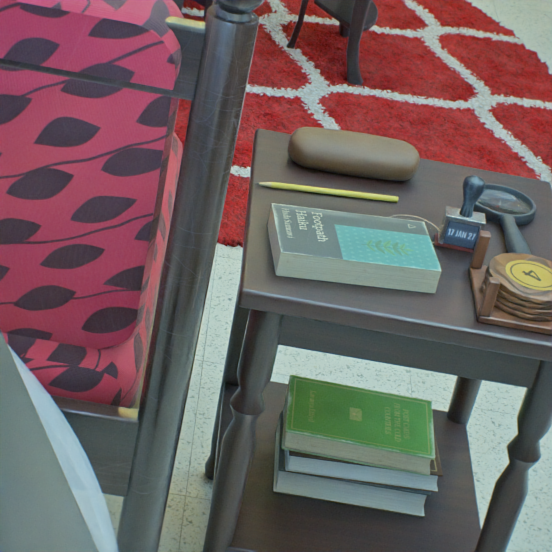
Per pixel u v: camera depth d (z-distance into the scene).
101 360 1.537
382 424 1.811
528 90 3.556
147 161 1.375
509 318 1.542
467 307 1.561
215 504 1.673
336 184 1.754
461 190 1.804
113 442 1.514
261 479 1.823
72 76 1.316
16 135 1.365
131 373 1.553
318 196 1.718
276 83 3.302
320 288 1.538
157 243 1.774
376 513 1.808
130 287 1.482
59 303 1.503
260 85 3.276
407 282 1.563
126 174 1.387
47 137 1.364
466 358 1.571
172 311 1.422
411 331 1.524
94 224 1.430
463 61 3.642
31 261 1.468
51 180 1.398
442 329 1.522
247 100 3.193
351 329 1.556
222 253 2.622
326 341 1.565
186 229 1.377
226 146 1.338
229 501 1.664
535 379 1.580
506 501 1.652
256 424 1.919
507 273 1.565
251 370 1.574
